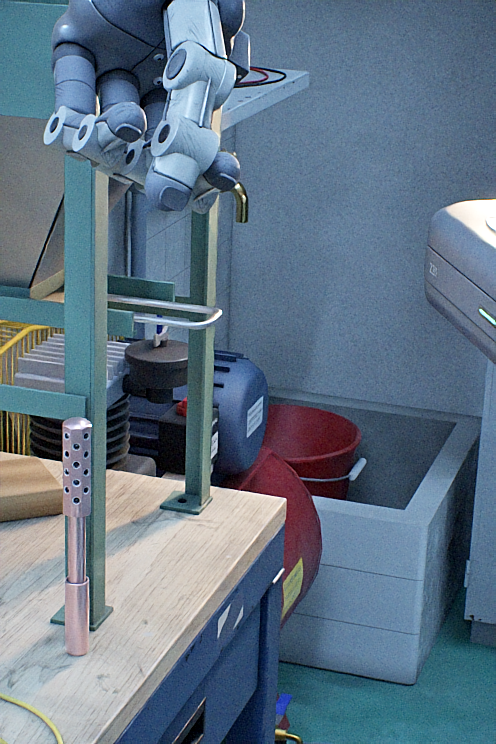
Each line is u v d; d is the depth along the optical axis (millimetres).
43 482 1476
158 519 1473
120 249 2712
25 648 1241
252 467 2415
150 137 939
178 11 885
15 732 1129
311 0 3068
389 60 3056
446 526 2895
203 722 1384
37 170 1201
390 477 3247
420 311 3186
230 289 3286
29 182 1213
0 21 1146
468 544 3184
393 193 3131
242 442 2289
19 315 1310
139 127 840
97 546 1256
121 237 2709
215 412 2201
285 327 3286
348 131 3122
